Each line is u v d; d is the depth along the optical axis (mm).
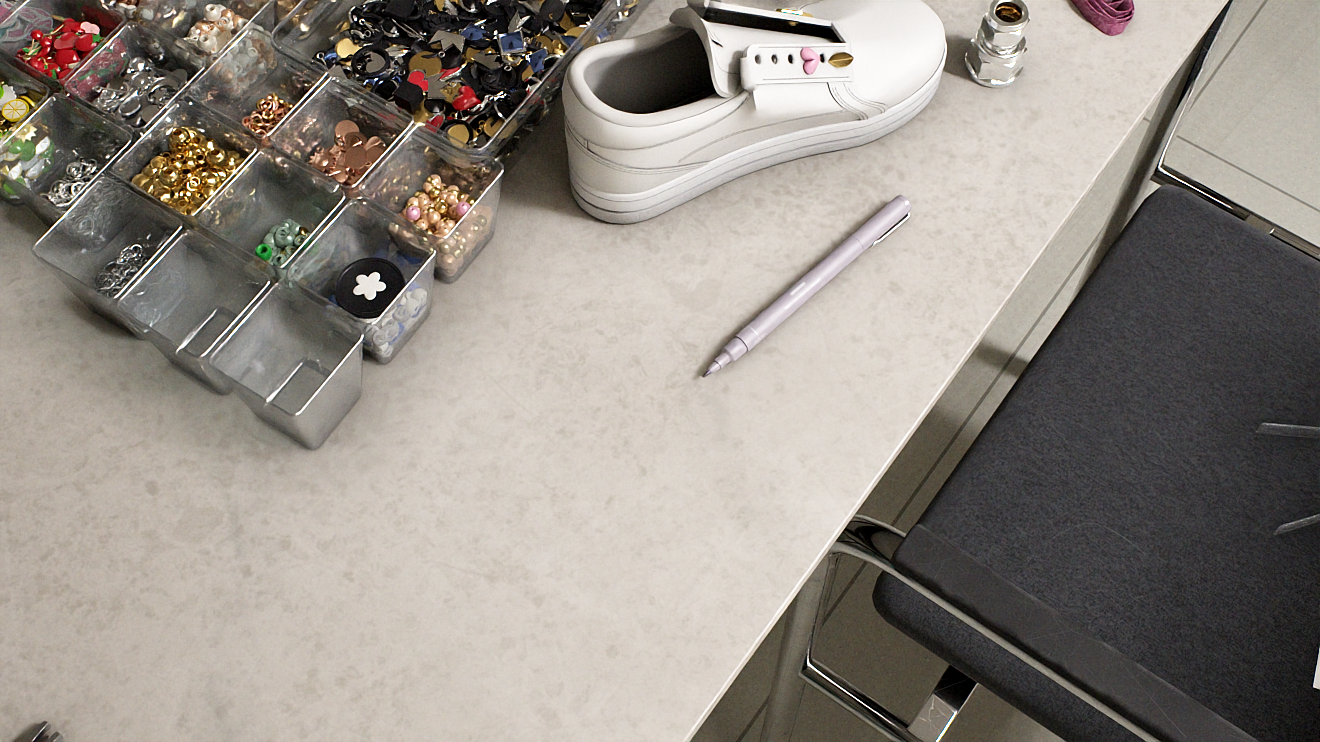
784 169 919
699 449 833
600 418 842
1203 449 1157
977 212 904
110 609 791
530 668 776
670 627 785
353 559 803
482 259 890
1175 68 955
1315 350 1197
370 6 958
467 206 864
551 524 812
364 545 807
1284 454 1155
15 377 855
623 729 761
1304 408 1173
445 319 871
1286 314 1212
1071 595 1103
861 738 1523
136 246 875
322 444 835
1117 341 1201
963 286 880
